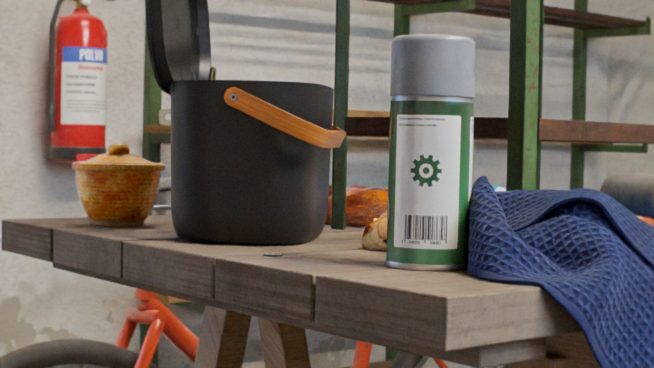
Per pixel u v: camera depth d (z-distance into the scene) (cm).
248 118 100.2
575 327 79.3
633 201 142.2
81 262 110.2
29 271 304.0
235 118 100.4
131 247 102.2
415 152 84.8
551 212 90.0
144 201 120.2
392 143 86.6
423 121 84.5
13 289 301.3
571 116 441.9
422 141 84.5
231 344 128.8
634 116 445.6
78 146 293.8
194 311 337.8
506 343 77.8
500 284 77.7
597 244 82.8
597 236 83.6
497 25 413.2
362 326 77.5
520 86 103.6
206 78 118.6
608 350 79.1
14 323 301.7
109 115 317.1
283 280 84.4
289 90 100.6
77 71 292.8
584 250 83.2
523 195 94.8
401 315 74.4
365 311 77.2
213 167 100.9
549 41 431.8
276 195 100.8
